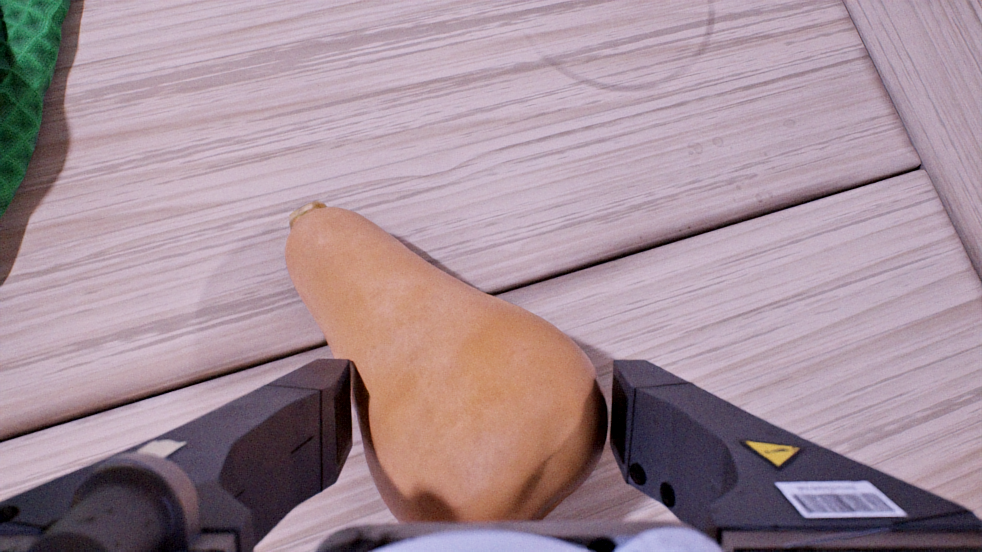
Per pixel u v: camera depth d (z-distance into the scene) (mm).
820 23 269
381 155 228
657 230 235
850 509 99
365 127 230
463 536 66
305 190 222
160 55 227
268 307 210
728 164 246
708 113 251
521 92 242
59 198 210
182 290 208
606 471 211
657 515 209
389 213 223
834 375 230
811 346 232
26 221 207
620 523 75
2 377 194
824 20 270
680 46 257
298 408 141
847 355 232
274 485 135
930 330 239
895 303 240
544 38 249
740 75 257
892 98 266
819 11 270
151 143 219
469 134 235
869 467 113
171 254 210
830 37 268
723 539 94
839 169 252
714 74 256
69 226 208
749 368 226
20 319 199
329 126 229
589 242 230
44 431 193
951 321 242
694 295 231
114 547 76
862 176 253
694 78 254
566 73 247
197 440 120
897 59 269
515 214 229
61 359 198
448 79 240
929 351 237
